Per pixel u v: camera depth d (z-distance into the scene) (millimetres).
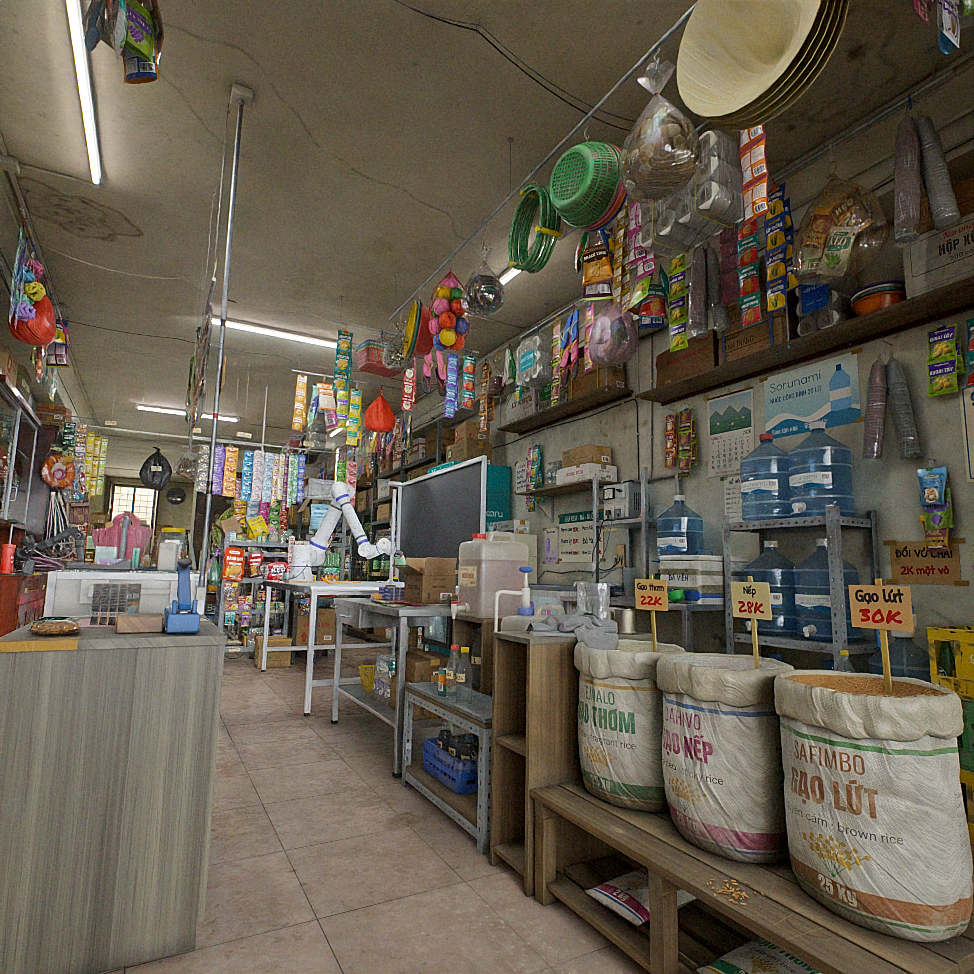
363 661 6246
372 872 1883
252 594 6385
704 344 3552
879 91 2486
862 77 2418
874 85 2456
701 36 1684
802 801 1192
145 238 3719
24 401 4465
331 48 2336
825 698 1155
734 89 1650
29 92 2585
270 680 5076
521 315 4713
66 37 2312
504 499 5725
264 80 2496
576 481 4405
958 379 2593
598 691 1707
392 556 4280
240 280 4237
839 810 1130
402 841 2103
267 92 2558
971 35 2223
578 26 2220
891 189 2662
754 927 1129
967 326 2542
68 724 1413
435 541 5442
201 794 1529
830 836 1139
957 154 2445
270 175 3098
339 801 2455
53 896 1366
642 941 1457
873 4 2111
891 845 1080
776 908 1174
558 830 1833
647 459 4204
